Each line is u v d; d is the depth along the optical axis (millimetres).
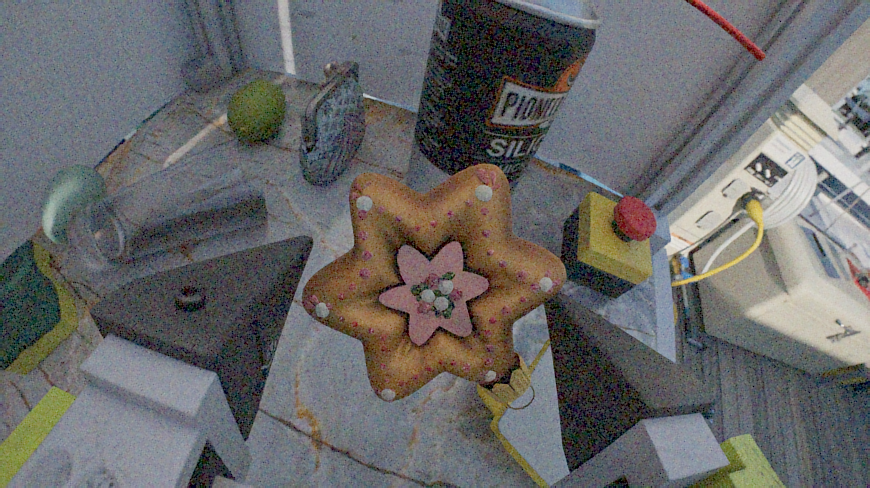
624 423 56
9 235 171
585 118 311
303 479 161
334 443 178
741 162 788
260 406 180
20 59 140
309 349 209
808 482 832
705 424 52
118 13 205
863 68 553
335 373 203
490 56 143
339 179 294
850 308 724
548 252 94
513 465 186
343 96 256
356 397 197
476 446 191
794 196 728
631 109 279
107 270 200
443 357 88
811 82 708
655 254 322
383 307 93
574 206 331
